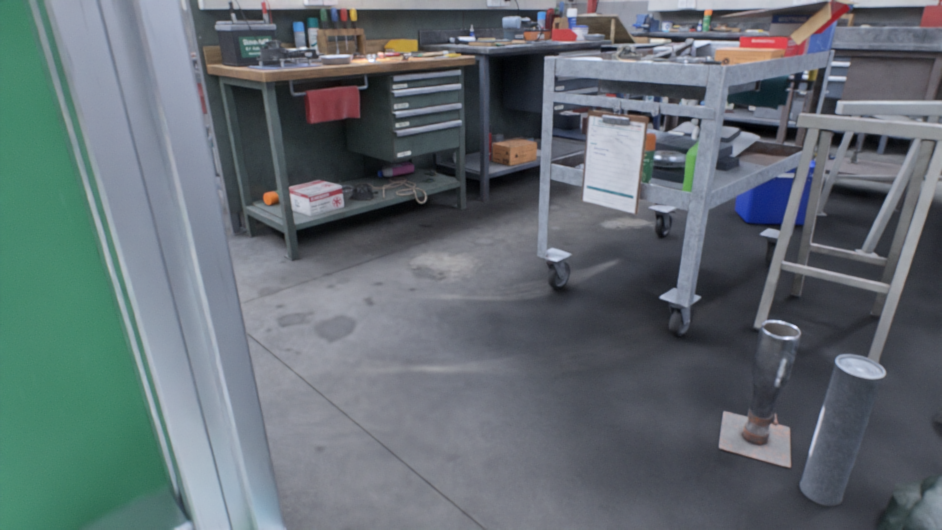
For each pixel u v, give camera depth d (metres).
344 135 3.322
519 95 3.904
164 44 0.199
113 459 0.290
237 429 0.263
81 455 0.277
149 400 0.257
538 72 3.732
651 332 2.061
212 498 0.265
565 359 1.905
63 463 0.272
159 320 0.225
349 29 2.955
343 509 1.332
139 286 0.216
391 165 3.446
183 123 0.210
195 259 0.228
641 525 1.282
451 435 1.564
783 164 2.172
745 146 2.449
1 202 0.228
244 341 0.253
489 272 2.561
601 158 1.942
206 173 0.221
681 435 1.554
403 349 1.973
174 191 0.219
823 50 2.144
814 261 2.636
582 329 2.086
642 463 1.459
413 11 3.408
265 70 2.356
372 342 2.018
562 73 1.982
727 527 1.274
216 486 0.264
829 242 2.853
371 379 1.811
